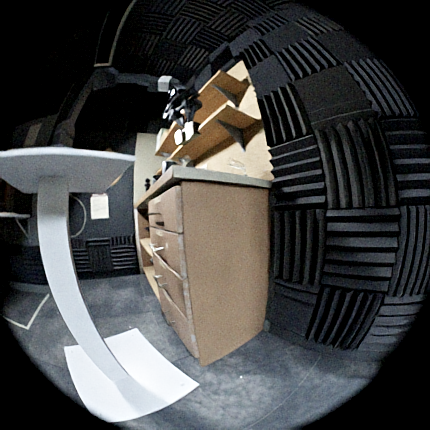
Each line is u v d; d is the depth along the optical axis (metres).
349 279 0.317
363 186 0.286
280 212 0.585
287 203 0.535
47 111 0.508
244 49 0.538
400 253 0.141
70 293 0.234
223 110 0.564
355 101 0.205
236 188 0.519
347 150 0.305
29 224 0.565
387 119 0.121
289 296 0.508
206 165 1.061
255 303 0.583
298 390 0.159
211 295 0.448
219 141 0.896
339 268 0.354
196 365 0.416
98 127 1.229
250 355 0.458
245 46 0.525
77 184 0.350
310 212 0.461
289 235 0.544
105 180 0.381
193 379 0.327
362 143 0.252
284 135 0.504
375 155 0.212
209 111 0.929
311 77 0.314
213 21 0.400
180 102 0.374
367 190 0.266
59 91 0.517
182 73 1.127
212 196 0.459
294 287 0.495
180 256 0.398
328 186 0.391
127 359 0.368
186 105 0.358
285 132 0.501
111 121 1.332
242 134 0.736
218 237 0.468
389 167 0.173
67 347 0.233
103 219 1.353
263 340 0.549
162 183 0.451
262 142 0.642
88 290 0.957
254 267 0.570
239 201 0.525
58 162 0.172
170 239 0.455
